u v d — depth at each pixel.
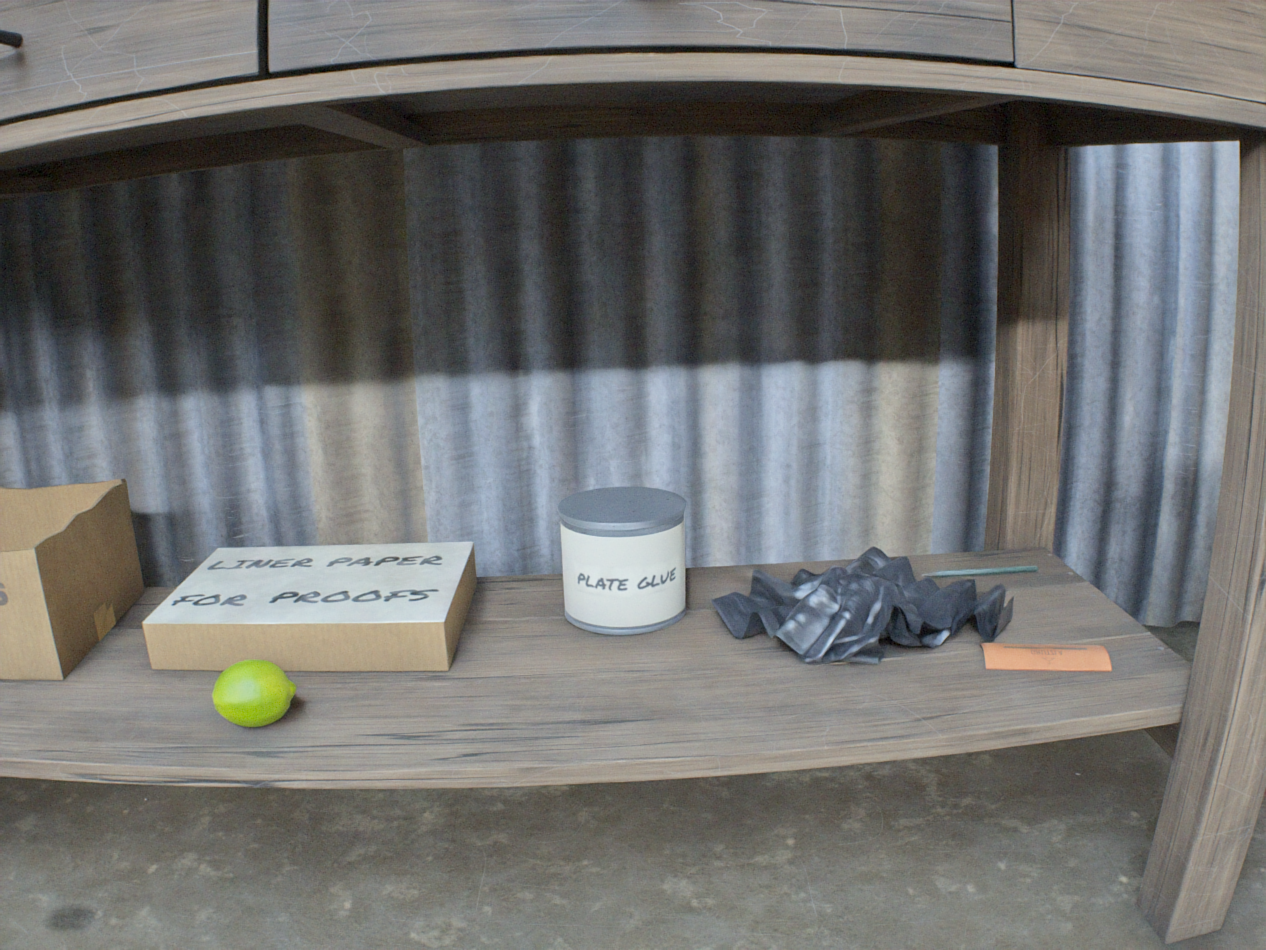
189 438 1.292
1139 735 1.155
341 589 0.983
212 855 0.979
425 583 0.996
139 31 0.531
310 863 0.977
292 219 1.223
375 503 1.337
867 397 1.331
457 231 1.241
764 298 1.293
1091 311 1.321
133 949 0.819
